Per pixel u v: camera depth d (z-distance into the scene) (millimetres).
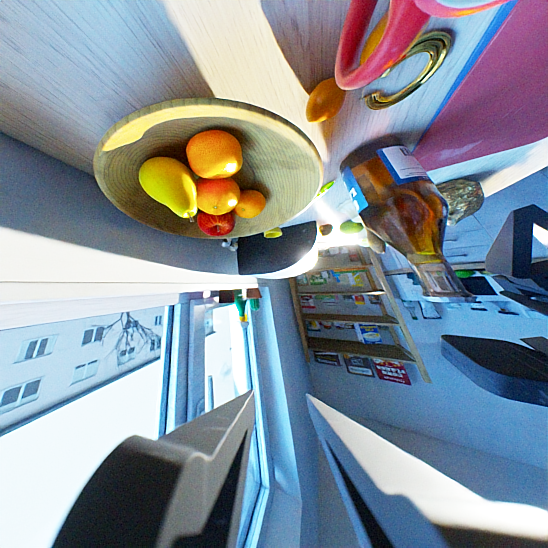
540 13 100
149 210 256
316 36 110
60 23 100
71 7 95
